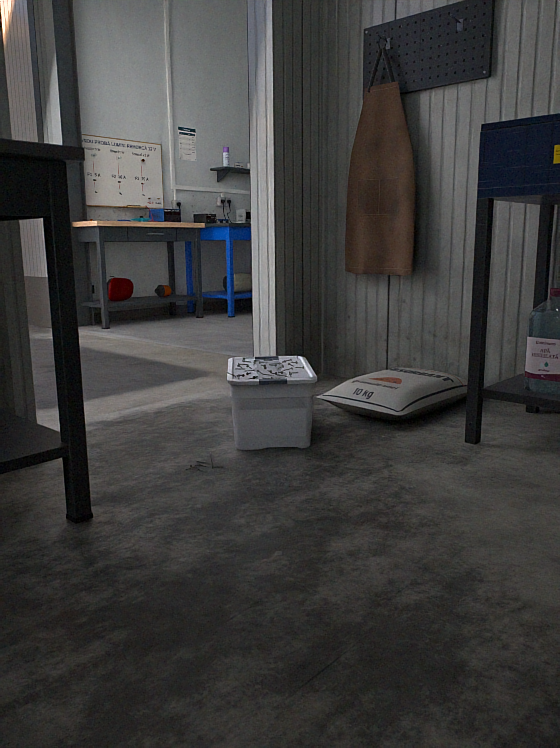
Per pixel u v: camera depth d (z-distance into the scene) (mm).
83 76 5213
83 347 4212
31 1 4652
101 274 5032
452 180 2644
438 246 2733
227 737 866
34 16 4666
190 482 1798
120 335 4760
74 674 996
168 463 1956
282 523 1528
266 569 1312
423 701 930
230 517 1564
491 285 2598
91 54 5240
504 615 1143
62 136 5003
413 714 905
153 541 1441
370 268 2890
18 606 1186
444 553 1373
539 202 2199
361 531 1482
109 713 912
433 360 2834
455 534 1462
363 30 2823
